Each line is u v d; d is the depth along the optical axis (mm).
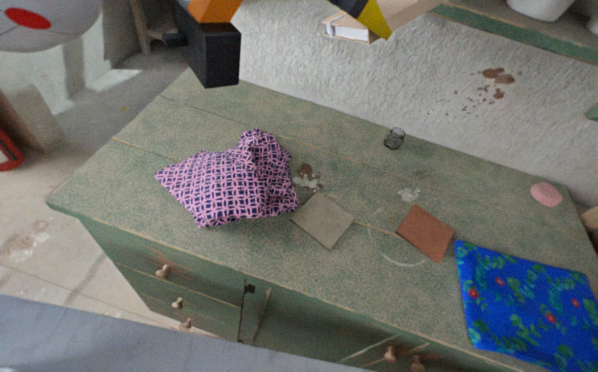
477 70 727
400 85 809
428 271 618
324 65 827
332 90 878
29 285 1256
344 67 815
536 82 710
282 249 590
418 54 738
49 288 1263
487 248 685
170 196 620
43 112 1573
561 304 616
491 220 743
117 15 2143
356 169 771
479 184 821
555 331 575
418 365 644
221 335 1153
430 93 802
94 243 1415
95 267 1348
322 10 725
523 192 833
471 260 631
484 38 673
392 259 621
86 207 571
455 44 699
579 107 724
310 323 731
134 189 615
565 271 668
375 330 637
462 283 601
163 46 2579
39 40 199
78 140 1780
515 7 518
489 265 642
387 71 791
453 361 644
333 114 902
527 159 867
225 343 521
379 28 275
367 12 230
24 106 1466
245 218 619
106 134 1847
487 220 740
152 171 652
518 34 487
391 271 603
